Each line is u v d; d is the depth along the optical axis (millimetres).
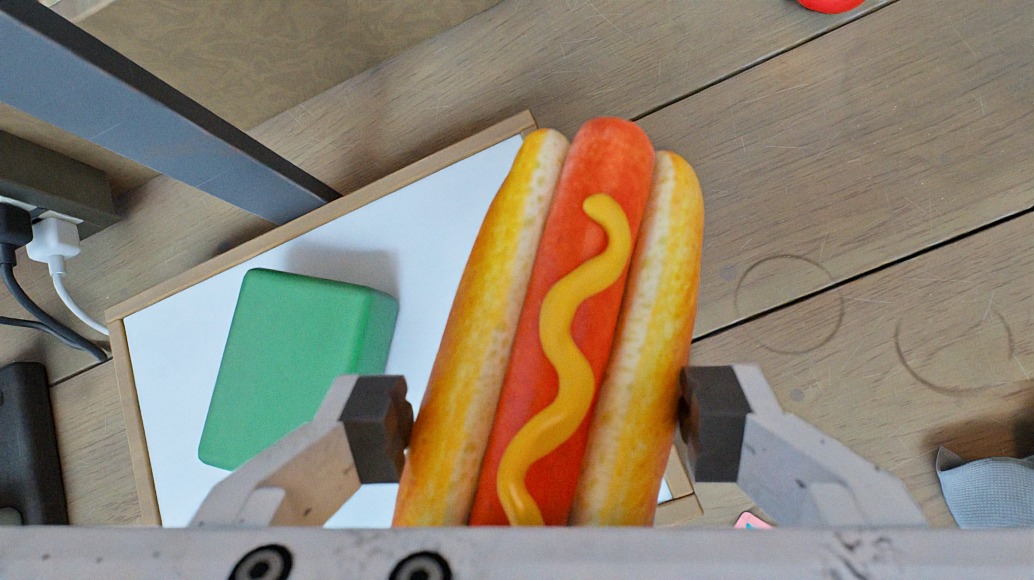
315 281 334
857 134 408
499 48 488
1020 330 363
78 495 505
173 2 385
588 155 115
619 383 112
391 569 72
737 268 410
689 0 456
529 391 113
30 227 441
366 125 505
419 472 118
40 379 526
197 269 404
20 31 201
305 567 73
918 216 389
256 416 325
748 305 404
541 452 107
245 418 327
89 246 553
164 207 541
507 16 492
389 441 114
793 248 404
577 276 107
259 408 326
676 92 444
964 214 383
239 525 90
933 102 400
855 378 380
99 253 549
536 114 469
